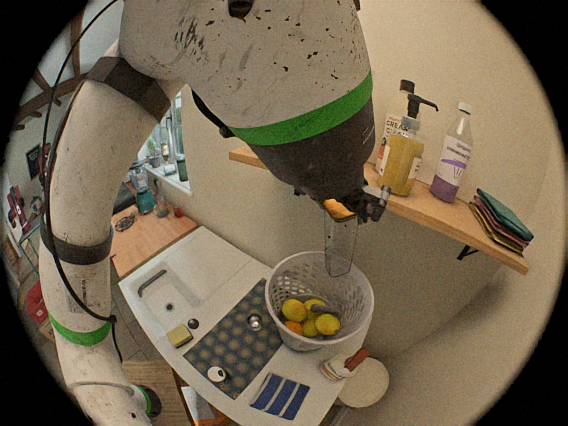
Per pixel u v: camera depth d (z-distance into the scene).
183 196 1.130
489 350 0.134
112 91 0.068
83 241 0.090
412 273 0.494
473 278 0.350
